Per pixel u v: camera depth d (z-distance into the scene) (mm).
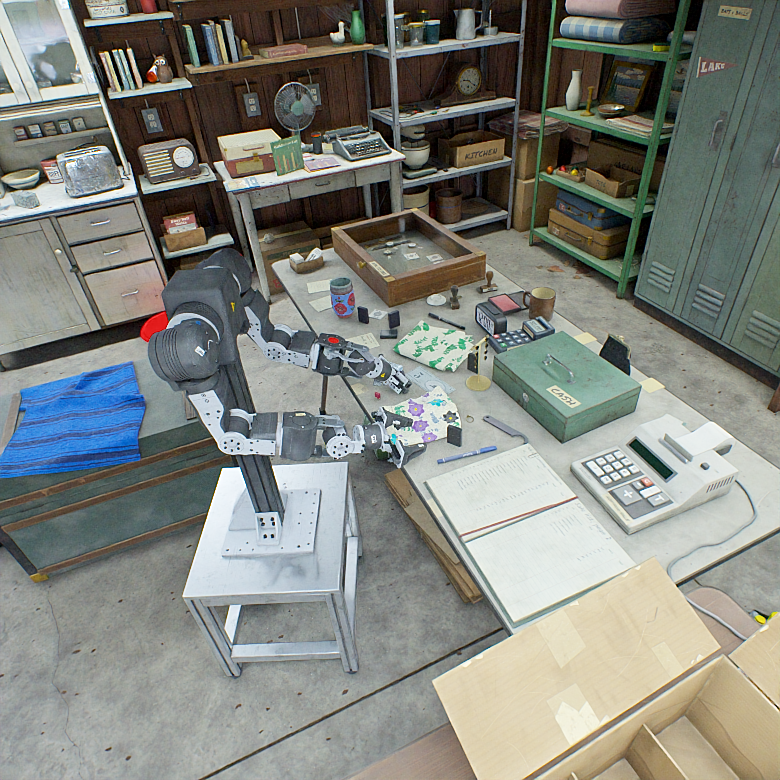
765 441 2304
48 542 1913
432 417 1427
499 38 3347
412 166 3689
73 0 2866
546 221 4168
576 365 1446
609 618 753
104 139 3171
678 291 2865
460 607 1816
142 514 2003
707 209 2569
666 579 790
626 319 3105
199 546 1508
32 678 1727
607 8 2772
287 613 1841
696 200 2605
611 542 1108
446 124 4086
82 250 2909
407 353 1668
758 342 2537
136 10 2993
